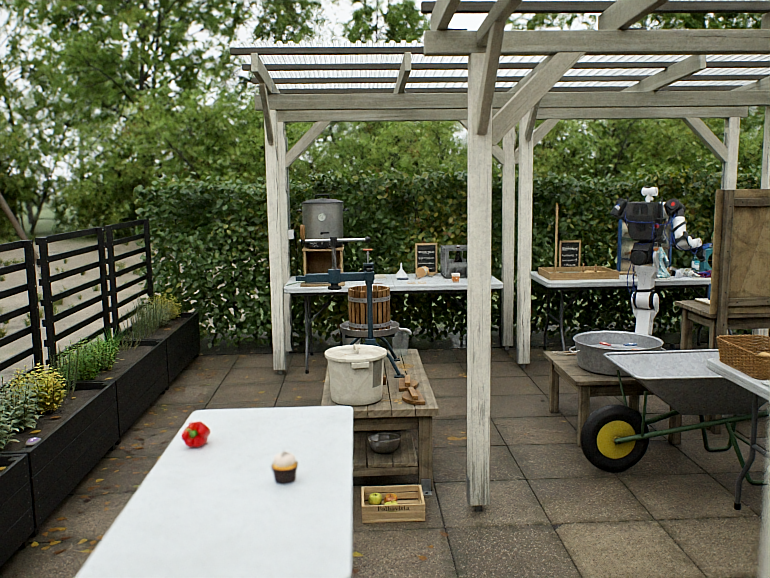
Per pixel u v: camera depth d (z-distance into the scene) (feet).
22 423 11.825
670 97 18.934
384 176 21.513
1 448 10.983
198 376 19.494
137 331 19.607
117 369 15.569
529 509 11.370
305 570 5.188
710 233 22.437
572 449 13.865
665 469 12.857
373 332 13.579
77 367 14.638
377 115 20.727
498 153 21.062
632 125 63.952
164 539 5.669
